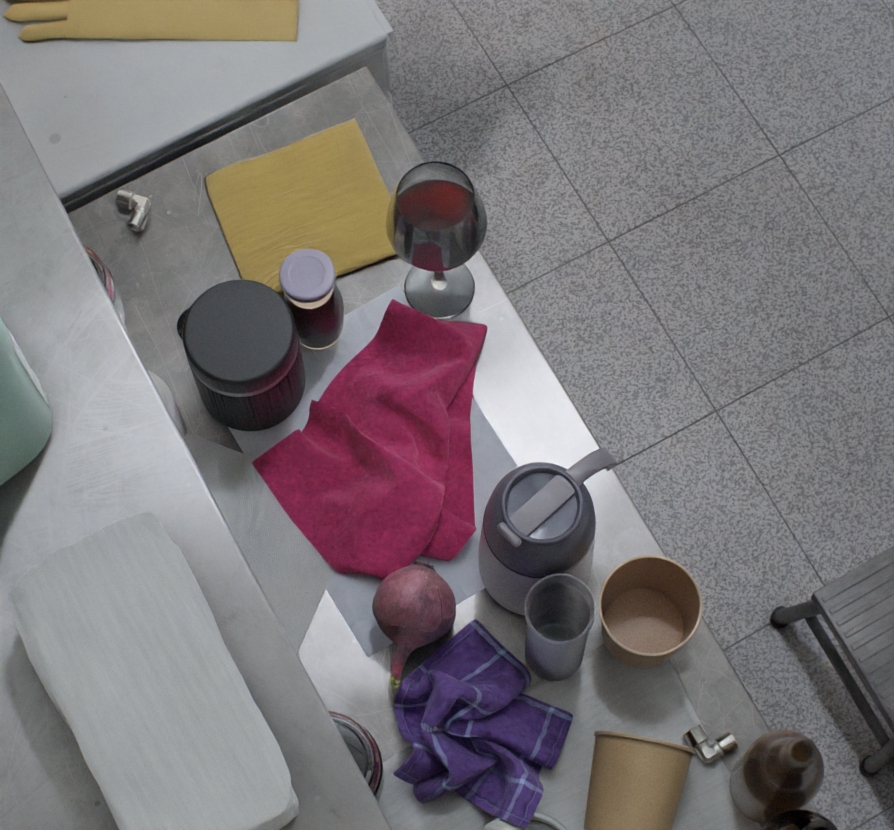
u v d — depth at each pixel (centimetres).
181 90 189.1
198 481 114.7
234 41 190.9
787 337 269.4
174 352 178.2
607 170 279.2
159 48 190.9
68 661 106.1
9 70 190.6
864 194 276.9
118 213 183.4
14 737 109.6
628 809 154.9
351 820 107.5
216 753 104.1
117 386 117.0
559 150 280.5
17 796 108.4
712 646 167.2
